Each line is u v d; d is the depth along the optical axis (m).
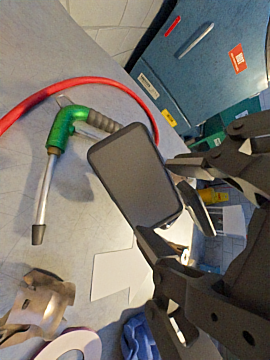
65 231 0.125
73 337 0.097
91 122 0.158
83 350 0.100
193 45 0.628
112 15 0.318
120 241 0.172
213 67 0.741
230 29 0.516
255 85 0.727
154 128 0.280
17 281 0.085
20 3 0.115
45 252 0.108
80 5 0.217
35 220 0.107
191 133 1.586
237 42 0.553
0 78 0.093
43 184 0.108
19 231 0.096
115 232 0.169
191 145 1.817
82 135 0.144
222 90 0.867
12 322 0.053
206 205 2.913
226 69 0.719
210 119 1.709
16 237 0.093
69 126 0.130
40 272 0.100
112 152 0.106
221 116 1.700
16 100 0.104
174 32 0.613
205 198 2.227
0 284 0.075
